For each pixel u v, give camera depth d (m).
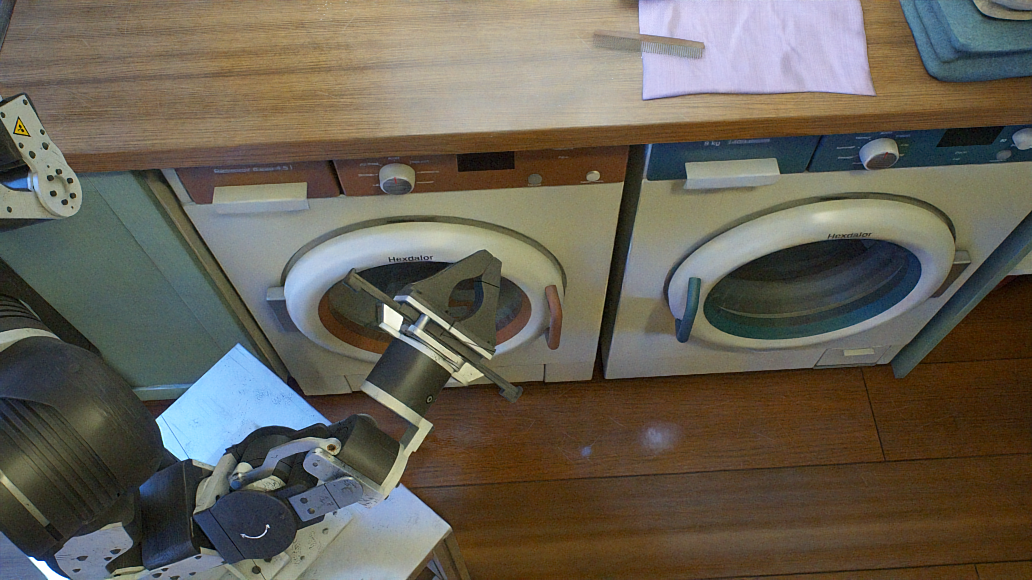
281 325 1.408
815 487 1.680
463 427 1.749
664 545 1.632
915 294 1.399
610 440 1.731
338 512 1.186
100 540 0.590
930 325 1.624
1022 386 1.774
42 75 1.022
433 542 1.175
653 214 1.225
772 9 1.055
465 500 1.678
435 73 1.015
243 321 1.441
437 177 1.112
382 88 1.005
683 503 1.669
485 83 1.007
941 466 1.697
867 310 1.477
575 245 1.289
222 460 0.706
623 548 1.630
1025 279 1.894
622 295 1.442
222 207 1.101
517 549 1.632
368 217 1.193
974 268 1.424
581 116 0.982
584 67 1.017
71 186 0.836
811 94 0.992
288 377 1.806
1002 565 1.606
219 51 1.037
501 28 1.048
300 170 1.083
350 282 0.669
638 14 1.056
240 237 1.220
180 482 0.669
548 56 1.026
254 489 0.658
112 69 1.025
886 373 1.792
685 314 1.324
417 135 0.972
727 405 1.763
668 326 1.560
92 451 0.490
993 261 1.403
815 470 1.697
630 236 1.293
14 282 0.550
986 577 1.596
